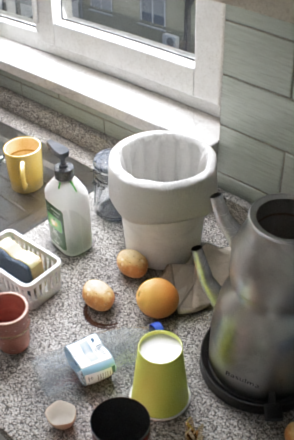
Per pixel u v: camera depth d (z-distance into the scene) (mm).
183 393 847
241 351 813
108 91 1328
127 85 1350
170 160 1121
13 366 926
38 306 1027
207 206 1022
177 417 853
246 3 580
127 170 1084
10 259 1027
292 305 758
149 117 1233
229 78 1070
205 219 1215
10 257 1031
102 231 1188
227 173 1184
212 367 895
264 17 957
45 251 1050
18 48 1543
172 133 1099
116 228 1194
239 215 1182
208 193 1010
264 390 836
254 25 978
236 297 810
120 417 781
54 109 1478
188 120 1222
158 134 1100
